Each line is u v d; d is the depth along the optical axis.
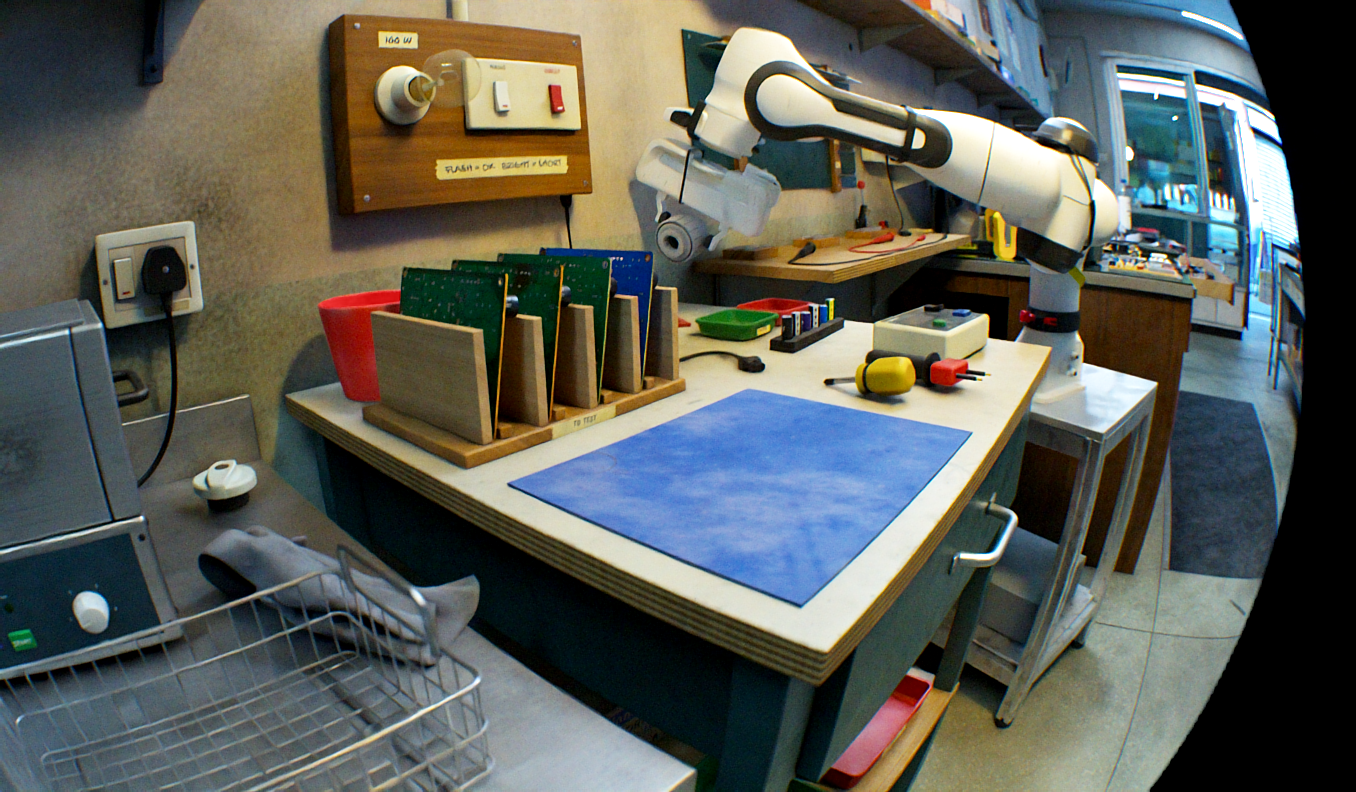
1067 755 0.692
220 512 0.547
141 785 0.224
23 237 0.511
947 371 0.524
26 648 0.274
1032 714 0.860
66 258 0.544
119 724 0.266
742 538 0.343
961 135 0.659
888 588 0.281
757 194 0.883
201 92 0.610
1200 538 1.079
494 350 0.496
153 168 0.591
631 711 0.433
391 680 0.323
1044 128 0.665
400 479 0.509
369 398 0.648
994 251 1.473
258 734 0.274
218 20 0.606
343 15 0.651
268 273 0.686
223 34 0.612
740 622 0.275
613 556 0.344
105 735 0.254
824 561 0.307
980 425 0.449
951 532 0.401
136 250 0.559
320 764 0.196
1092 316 1.234
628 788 0.244
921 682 0.718
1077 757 0.669
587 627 0.455
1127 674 0.800
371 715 0.297
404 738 0.277
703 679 0.373
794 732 0.303
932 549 0.328
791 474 0.415
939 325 0.612
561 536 0.371
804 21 1.312
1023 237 0.723
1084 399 0.869
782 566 0.310
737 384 0.626
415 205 0.736
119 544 0.319
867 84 1.539
